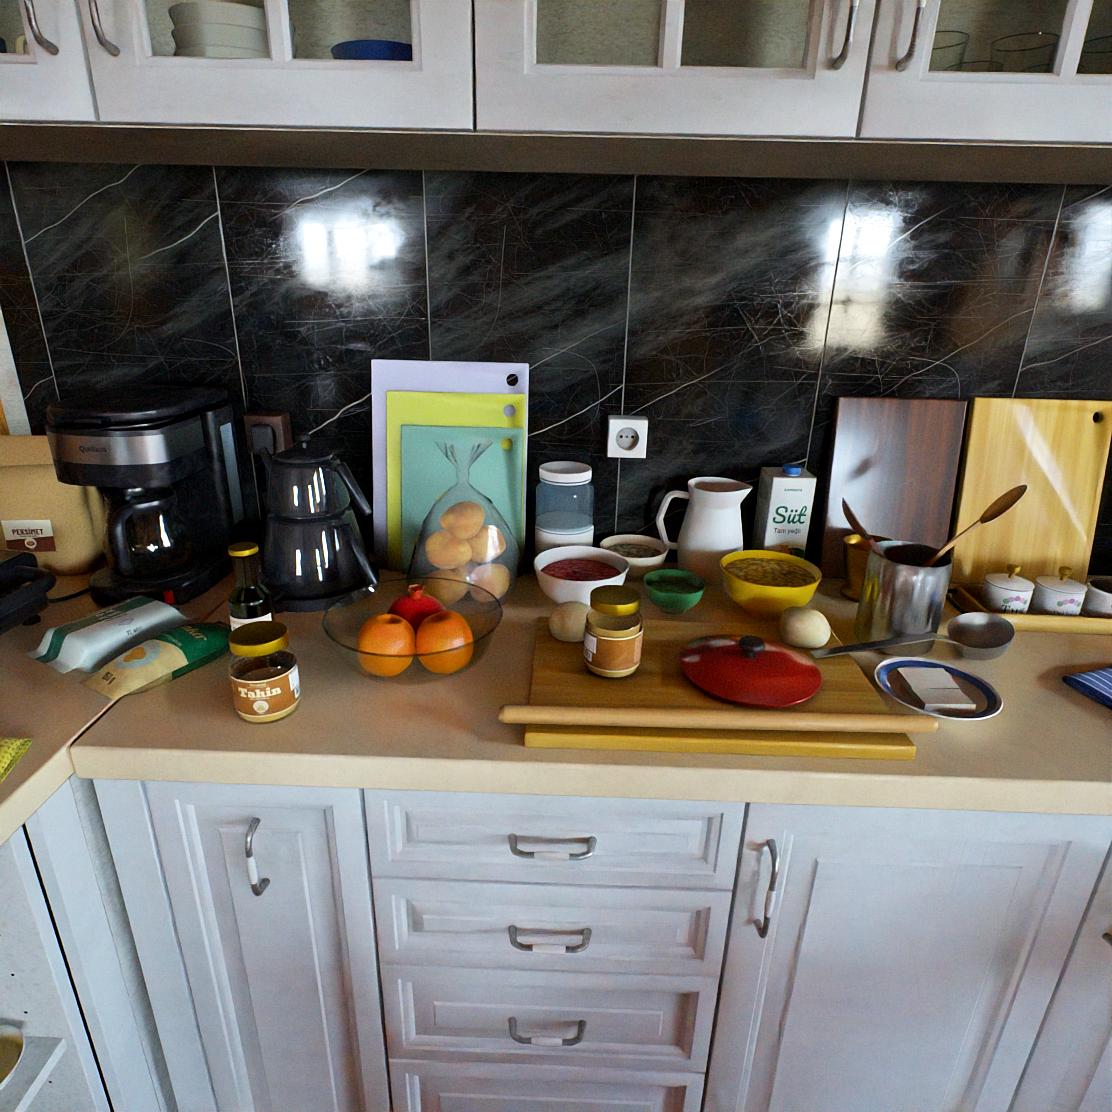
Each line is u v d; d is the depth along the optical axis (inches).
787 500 48.19
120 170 44.95
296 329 48.18
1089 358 47.49
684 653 38.10
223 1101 41.49
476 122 31.87
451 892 35.21
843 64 30.65
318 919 36.35
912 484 49.31
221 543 48.81
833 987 36.89
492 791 31.75
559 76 31.08
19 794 28.96
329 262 46.60
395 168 44.46
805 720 32.13
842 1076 39.33
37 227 46.29
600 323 47.49
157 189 45.29
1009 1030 37.65
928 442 48.69
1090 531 49.53
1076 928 34.98
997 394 48.48
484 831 33.81
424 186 44.87
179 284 47.32
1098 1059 38.40
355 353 48.65
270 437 48.67
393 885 35.15
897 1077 39.24
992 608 45.13
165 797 33.55
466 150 37.09
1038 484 48.99
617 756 31.78
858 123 31.76
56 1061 34.58
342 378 49.28
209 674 37.35
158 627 39.31
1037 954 35.66
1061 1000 36.75
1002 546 49.87
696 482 50.15
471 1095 40.85
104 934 35.95
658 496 51.72
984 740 33.49
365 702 35.27
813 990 37.01
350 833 34.04
